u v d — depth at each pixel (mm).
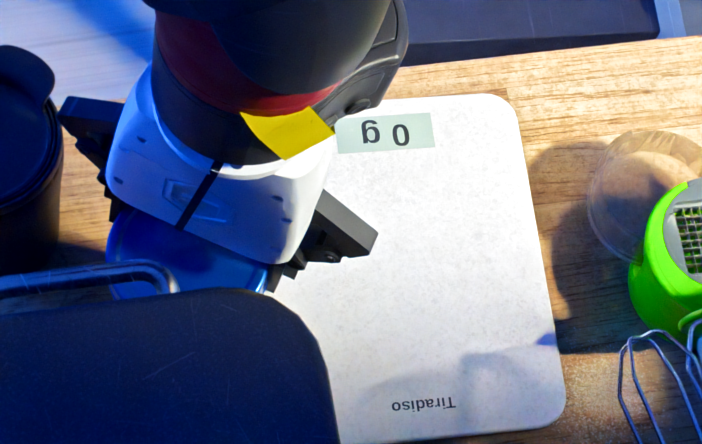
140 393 628
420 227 1000
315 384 638
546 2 1863
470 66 1071
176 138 732
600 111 1069
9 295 713
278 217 774
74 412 622
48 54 2042
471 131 1031
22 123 877
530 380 967
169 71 671
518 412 958
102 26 2067
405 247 993
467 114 1036
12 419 618
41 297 971
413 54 1844
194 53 637
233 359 638
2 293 711
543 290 992
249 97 651
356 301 975
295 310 968
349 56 635
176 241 860
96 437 619
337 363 957
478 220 1006
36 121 879
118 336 637
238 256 861
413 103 1034
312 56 618
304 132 699
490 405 958
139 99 741
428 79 1063
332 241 833
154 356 635
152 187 792
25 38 2048
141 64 2052
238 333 643
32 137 875
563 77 1076
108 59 2049
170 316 643
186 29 625
